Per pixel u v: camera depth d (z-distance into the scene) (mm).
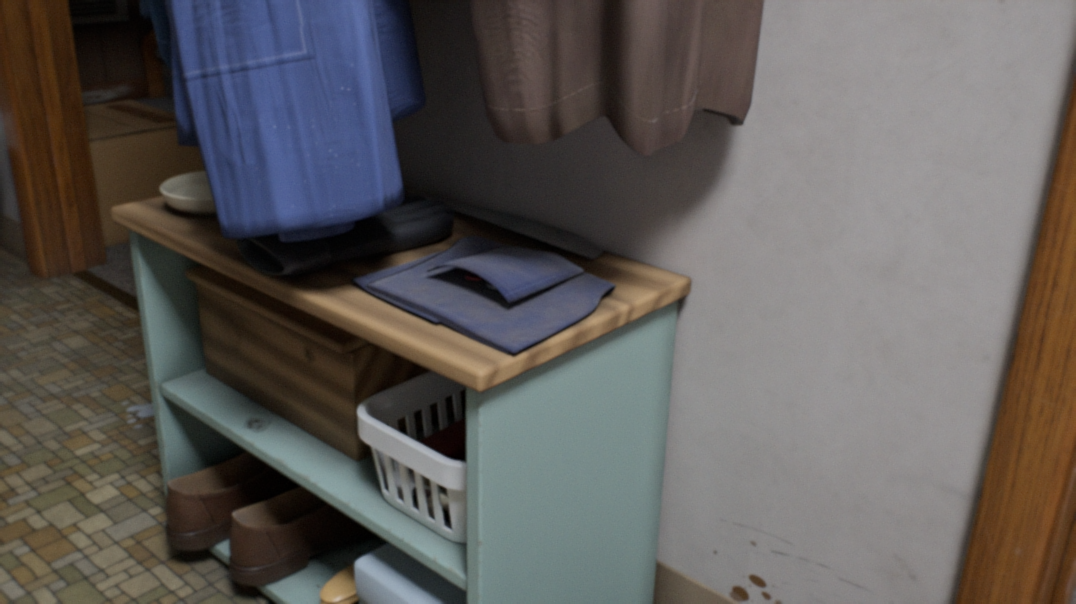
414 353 823
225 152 831
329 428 1081
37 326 1906
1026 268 767
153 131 2324
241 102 819
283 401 1133
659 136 774
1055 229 731
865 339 876
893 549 914
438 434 1032
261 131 821
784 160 882
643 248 1016
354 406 1038
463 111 1139
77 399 1645
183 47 829
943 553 881
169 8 835
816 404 928
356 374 1026
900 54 788
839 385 906
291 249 937
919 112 790
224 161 833
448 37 1123
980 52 747
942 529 875
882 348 867
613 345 924
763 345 950
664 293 944
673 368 1032
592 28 739
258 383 1161
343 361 1027
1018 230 764
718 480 1032
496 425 825
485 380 780
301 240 907
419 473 926
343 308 884
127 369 1749
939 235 806
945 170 789
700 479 1048
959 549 869
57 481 1421
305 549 1193
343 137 822
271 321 1103
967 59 755
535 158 1084
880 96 808
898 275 839
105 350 1817
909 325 844
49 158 2064
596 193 1039
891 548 915
